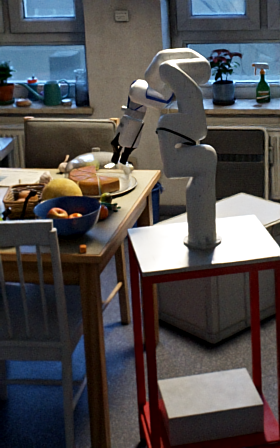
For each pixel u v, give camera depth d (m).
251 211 4.352
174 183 5.537
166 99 3.371
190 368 3.842
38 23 5.703
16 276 3.200
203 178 2.997
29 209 3.443
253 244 3.038
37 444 3.370
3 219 3.289
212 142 5.237
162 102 3.397
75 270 3.159
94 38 5.444
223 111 5.369
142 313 3.998
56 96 5.606
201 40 5.583
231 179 5.213
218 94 5.428
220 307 4.032
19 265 3.062
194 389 3.204
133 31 5.396
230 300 4.070
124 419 3.502
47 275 3.180
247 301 4.147
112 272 4.804
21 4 5.709
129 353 3.983
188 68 3.100
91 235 3.264
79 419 3.514
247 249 3.000
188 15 5.539
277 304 2.974
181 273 2.890
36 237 3.024
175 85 3.041
